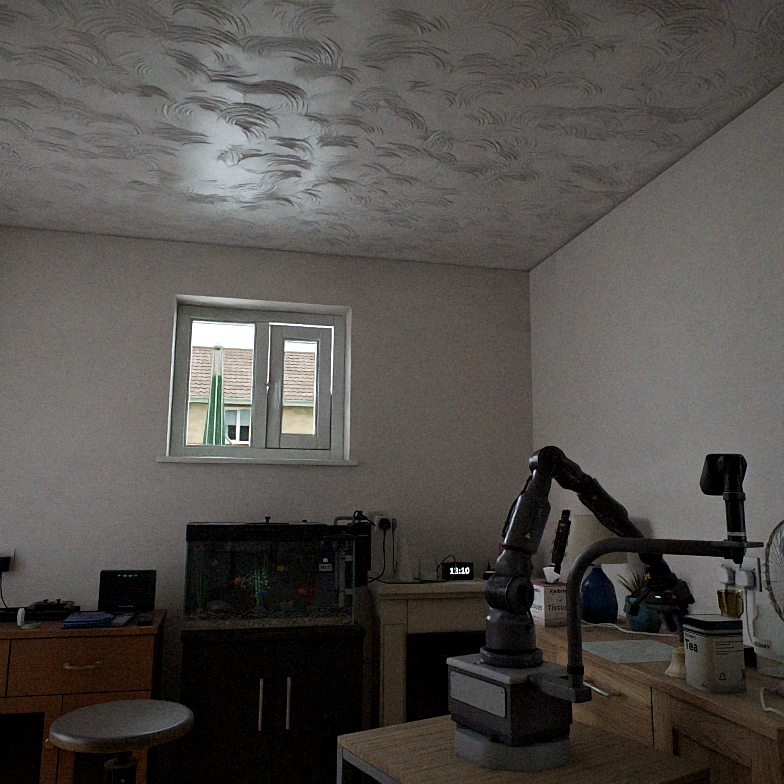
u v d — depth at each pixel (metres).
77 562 2.719
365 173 2.354
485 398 3.203
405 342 3.156
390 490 3.040
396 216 2.705
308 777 2.456
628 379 2.480
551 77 1.813
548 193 2.497
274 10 1.573
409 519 3.040
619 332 2.550
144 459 2.831
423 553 3.032
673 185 2.272
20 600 2.655
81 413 2.803
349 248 3.057
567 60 1.745
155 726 1.758
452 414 3.156
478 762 1.372
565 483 1.582
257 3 1.553
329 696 2.513
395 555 2.847
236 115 2.004
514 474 3.180
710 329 2.067
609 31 1.636
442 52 1.718
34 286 2.835
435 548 3.047
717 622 1.460
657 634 2.057
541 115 1.990
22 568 2.673
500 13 1.579
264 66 1.778
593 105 1.942
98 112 1.995
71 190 2.502
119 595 2.613
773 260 1.838
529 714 1.365
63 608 2.534
